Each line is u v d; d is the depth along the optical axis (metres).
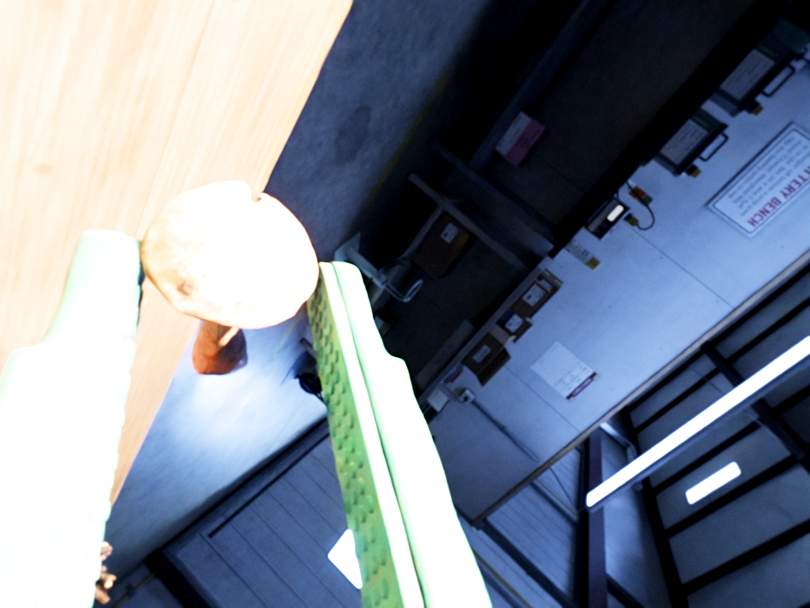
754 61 1.786
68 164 0.162
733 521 8.804
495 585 6.105
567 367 2.928
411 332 3.343
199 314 0.087
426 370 2.613
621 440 2.935
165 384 0.341
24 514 0.051
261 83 0.206
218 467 3.664
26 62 0.131
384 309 3.109
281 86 0.217
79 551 0.052
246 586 4.327
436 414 2.954
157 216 0.093
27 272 0.180
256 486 5.193
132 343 0.088
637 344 2.720
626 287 2.666
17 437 0.057
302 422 5.309
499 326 2.775
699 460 10.679
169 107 0.178
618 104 2.450
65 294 0.077
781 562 7.480
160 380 0.330
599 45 2.418
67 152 0.159
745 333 12.889
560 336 2.899
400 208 2.682
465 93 2.232
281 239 0.098
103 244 0.087
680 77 2.311
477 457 3.382
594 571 7.383
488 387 3.198
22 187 0.155
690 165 1.956
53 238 0.179
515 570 6.638
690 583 8.495
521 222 2.819
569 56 2.320
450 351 2.518
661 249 2.541
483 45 2.011
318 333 0.107
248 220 0.095
